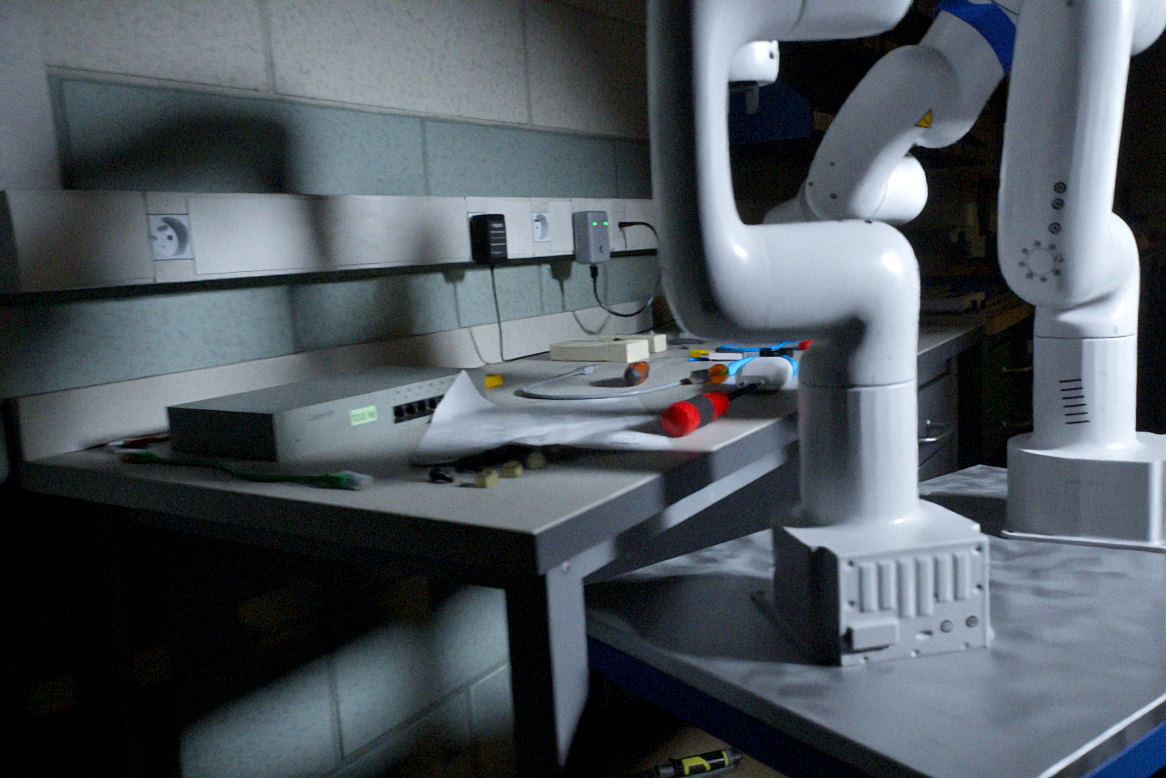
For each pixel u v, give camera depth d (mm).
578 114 1668
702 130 600
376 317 1286
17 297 910
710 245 610
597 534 632
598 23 1713
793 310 628
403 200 1243
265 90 1131
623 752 1695
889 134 858
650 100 635
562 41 1623
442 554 621
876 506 653
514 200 1438
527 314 1562
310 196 1120
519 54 1527
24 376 914
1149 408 5327
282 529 706
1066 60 713
